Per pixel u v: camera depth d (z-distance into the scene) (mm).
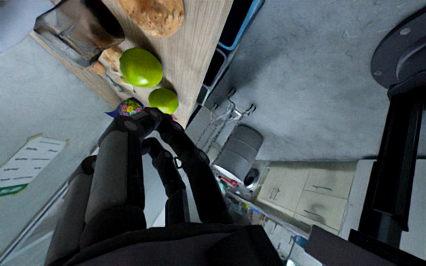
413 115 644
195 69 239
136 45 278
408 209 546
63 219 68
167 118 129
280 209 1923
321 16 766
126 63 234
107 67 510
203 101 1165
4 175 595
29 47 427
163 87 378
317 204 1553
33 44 431
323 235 451
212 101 2177
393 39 662
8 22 286
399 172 565
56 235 64
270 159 2818
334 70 942
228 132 2857
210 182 103
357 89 960
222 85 1721
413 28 607
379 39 720
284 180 2170
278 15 864
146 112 110
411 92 691
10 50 397
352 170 1520
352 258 386
